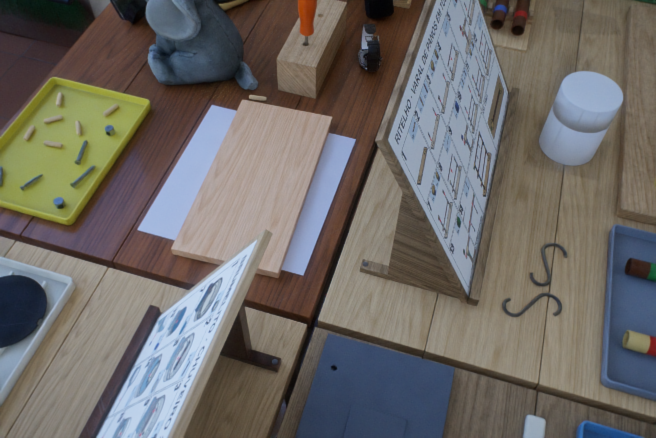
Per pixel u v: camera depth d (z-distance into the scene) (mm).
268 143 1044
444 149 837
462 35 925
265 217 955
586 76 1000
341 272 923
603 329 873
